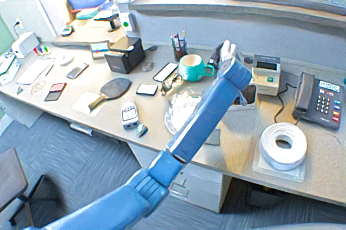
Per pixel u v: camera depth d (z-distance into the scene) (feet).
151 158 3.194
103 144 6.012
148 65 3.742
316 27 2.620
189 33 3.830
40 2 4.813
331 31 2.531
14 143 6.793
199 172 2.813
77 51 5.000
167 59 3.928
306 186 1.954
